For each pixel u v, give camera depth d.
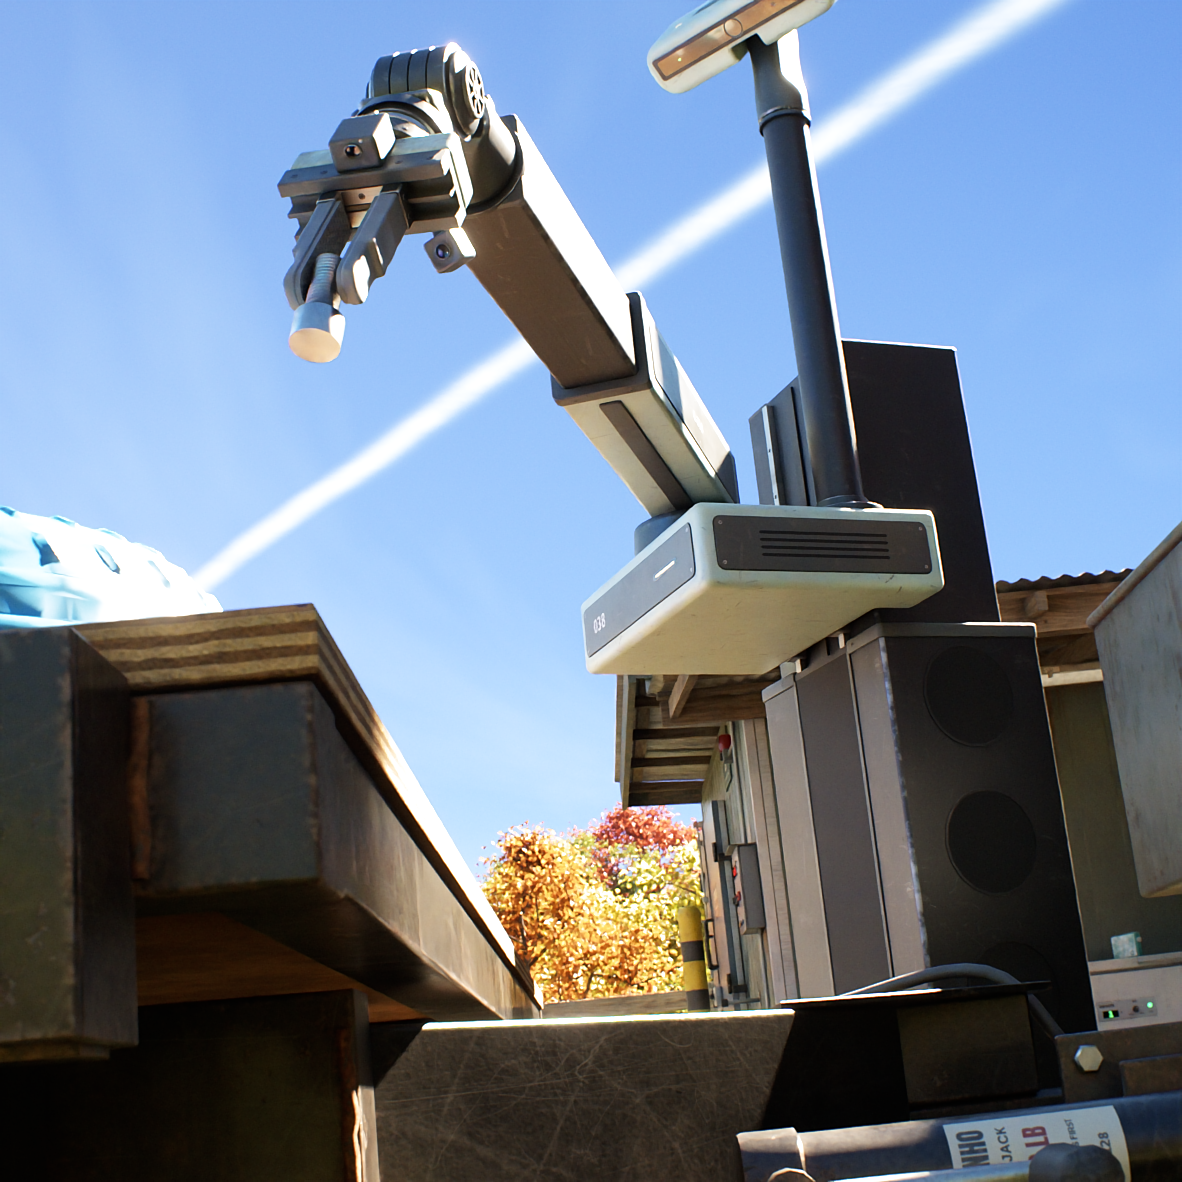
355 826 0.496
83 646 0.388
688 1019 0.935
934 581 1.797
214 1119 0.710
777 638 1.927
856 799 1.881
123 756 0.414
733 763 9.197
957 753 1.828
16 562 0.647
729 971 9.633
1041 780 1.854
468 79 1.179
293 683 0.426
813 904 1.968
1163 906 8.140
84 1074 0.716
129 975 0.399
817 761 1.967
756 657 2.002
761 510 1.751
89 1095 0.713
